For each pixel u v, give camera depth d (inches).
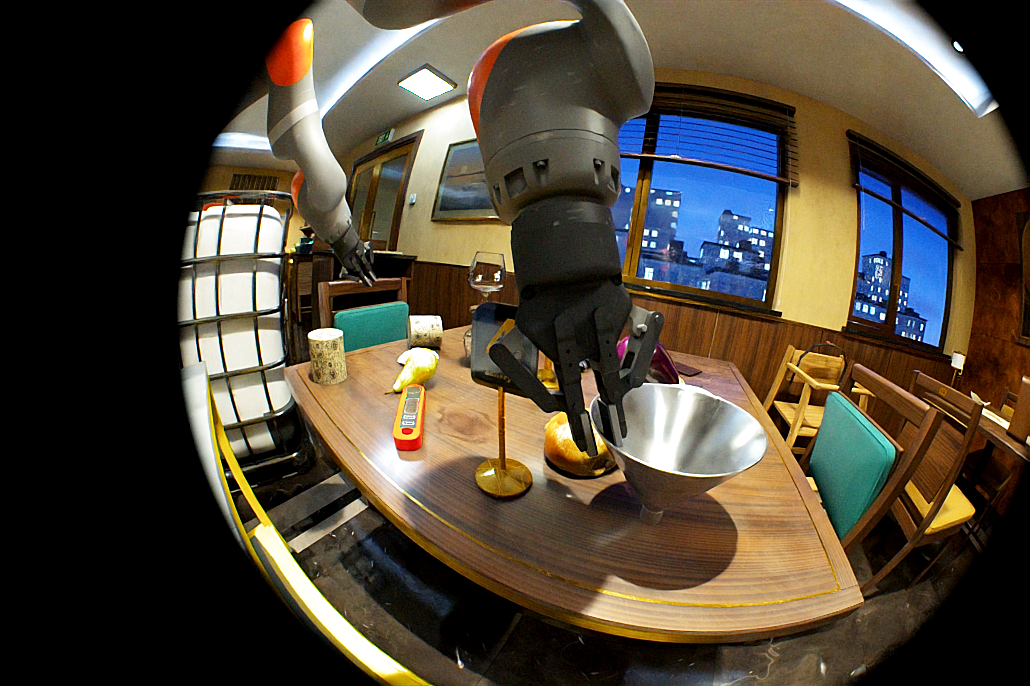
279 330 20.13
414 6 2.01
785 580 5.24
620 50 4.68
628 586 5.78
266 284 15.74
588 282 7.32
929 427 8.31
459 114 63.81
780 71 38.12
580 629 17.18
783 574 5.55
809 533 7.33
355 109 49.33
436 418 12.77
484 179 63.12
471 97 6.01
